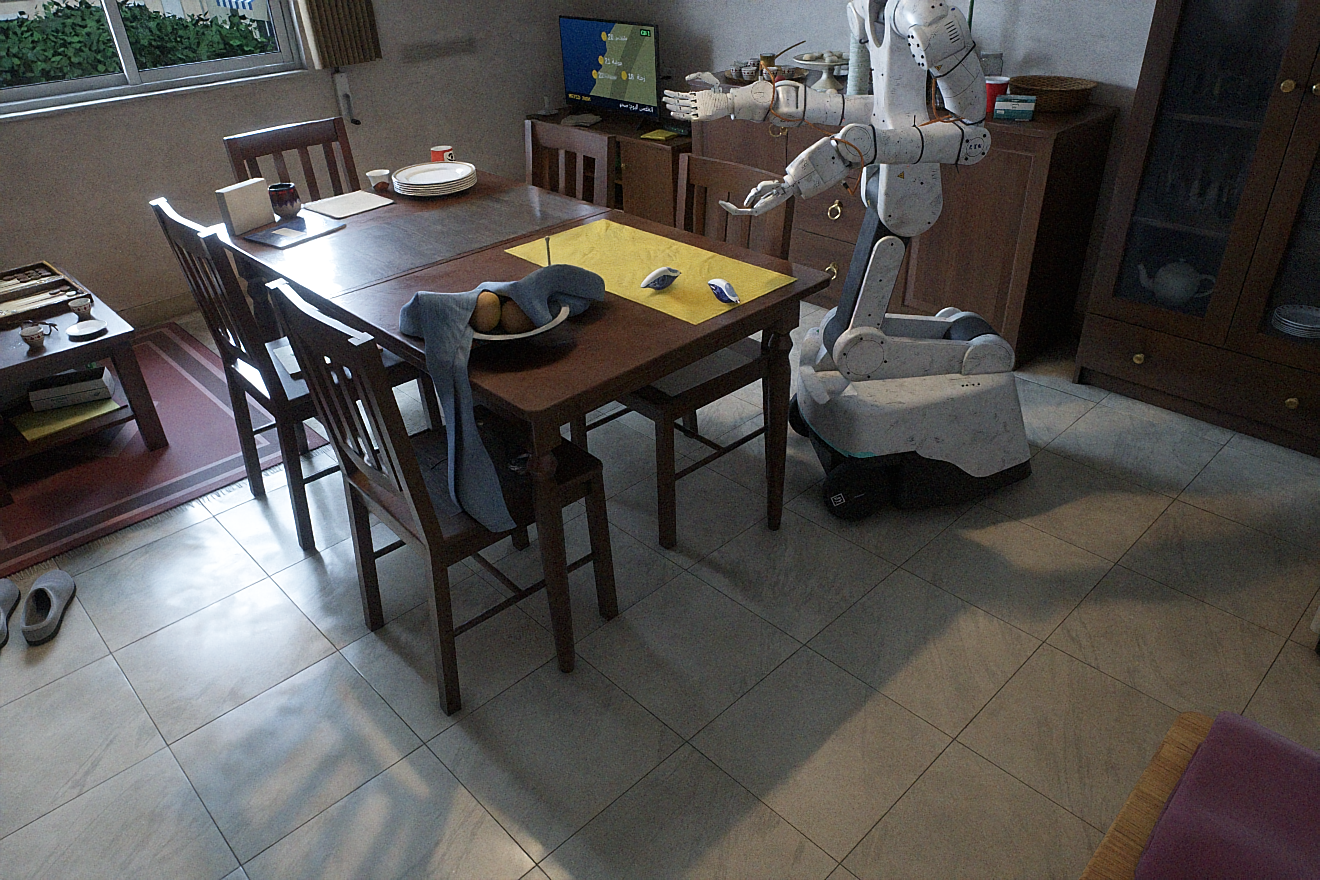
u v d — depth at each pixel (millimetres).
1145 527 2493
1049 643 2130
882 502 2527
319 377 1842
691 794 1811
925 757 1867
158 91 3706
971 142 2051
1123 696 1986
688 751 1901
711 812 1774
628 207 4558
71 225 3641
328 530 2617
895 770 1842
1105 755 1855
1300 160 2460
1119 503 2592
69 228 3640
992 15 3312
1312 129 2414
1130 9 2982
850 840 1712
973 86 1964
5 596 2341
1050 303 3313
